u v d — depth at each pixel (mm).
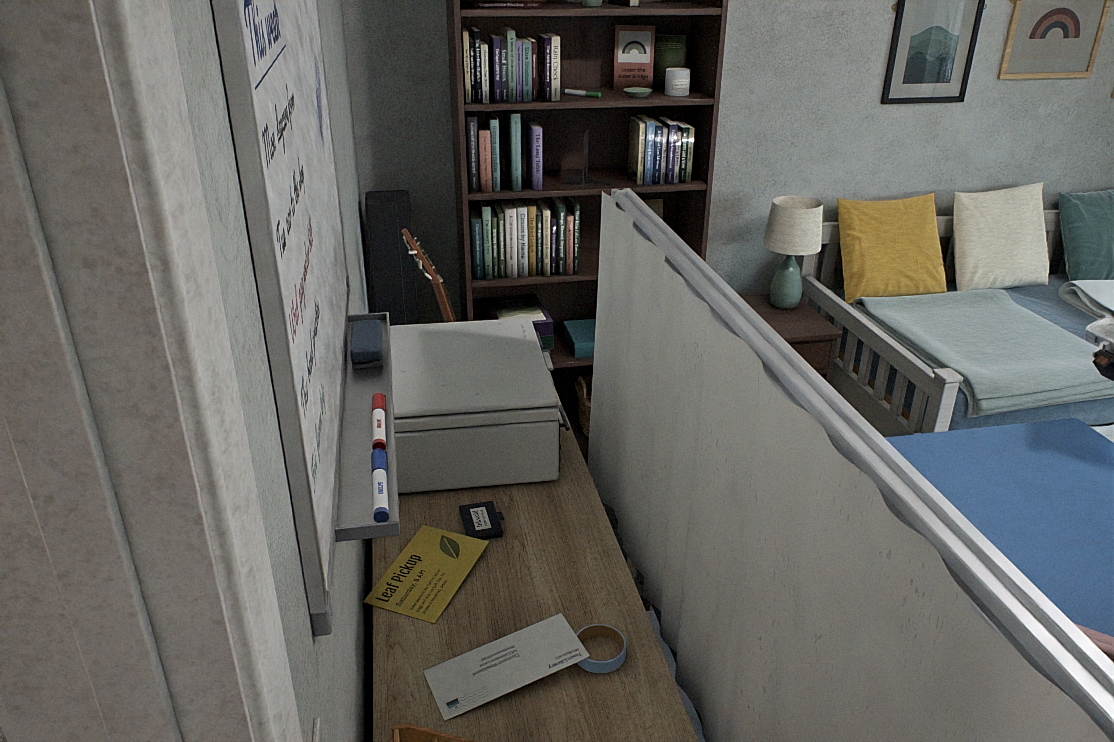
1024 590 677
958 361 2758
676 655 1589
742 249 3377
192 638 465
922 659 745
